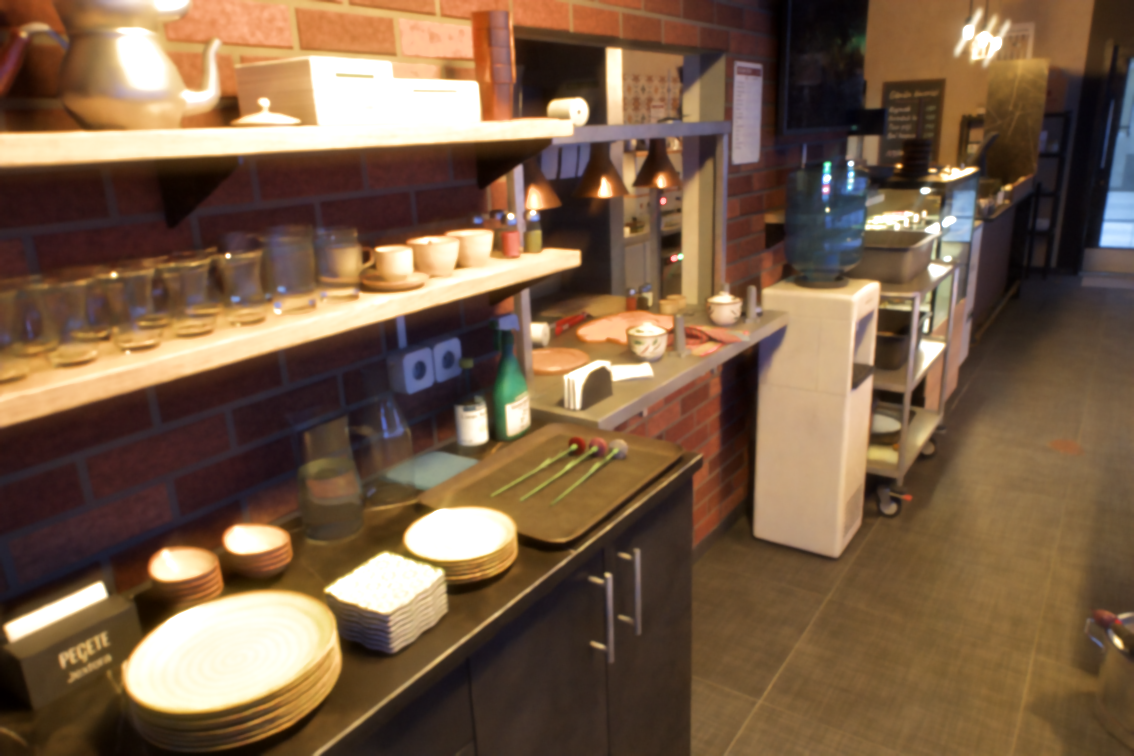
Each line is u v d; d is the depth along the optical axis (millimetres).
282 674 915
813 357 2754
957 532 3094
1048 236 7501
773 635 2520
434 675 1018
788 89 2849
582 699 1391
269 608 1033
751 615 2626
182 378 1209
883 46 8164
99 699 972
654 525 1530
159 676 917
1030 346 5491
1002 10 7519
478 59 1483
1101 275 7715
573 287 4653
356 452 1516
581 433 1735
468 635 1067
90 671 1007
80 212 1058
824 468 2841
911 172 3941
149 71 932
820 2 2990
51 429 1067
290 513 1411
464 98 1402
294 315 1129
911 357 2980
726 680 2325
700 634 2539
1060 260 7798
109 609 1033
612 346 2368
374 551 1293
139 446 1168
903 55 8084
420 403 1639
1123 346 5404
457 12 1569
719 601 2710
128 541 1177
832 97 3253
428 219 1585
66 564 1108
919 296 2914
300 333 1090
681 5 2294
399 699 970
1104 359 5142
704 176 2730
